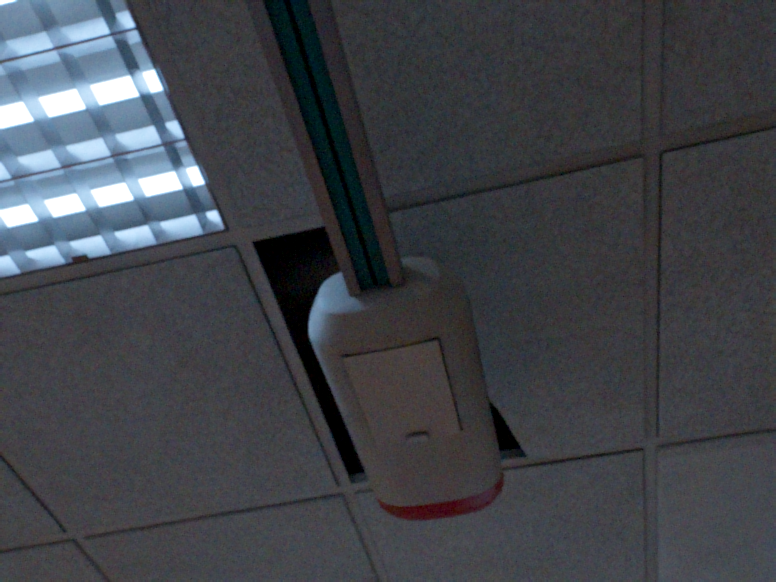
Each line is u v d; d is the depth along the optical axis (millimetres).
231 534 1294
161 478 1194
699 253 912
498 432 1558
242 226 893
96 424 1111
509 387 1062
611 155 833
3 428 1115
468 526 1280
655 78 777
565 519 1266
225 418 1104
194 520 1270
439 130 807
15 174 855
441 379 758
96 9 814
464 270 928
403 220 881
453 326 721
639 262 921
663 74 772
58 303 962
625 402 1082
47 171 847
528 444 1142
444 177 844
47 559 1337
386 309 706
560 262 921
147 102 804
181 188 916
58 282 951
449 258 917
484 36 743
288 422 1110
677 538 1298
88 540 1301
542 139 814
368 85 774
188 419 1105
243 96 782
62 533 1287
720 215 877
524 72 766
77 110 888
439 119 799
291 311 1346
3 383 1055
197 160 839
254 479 1197
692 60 760
